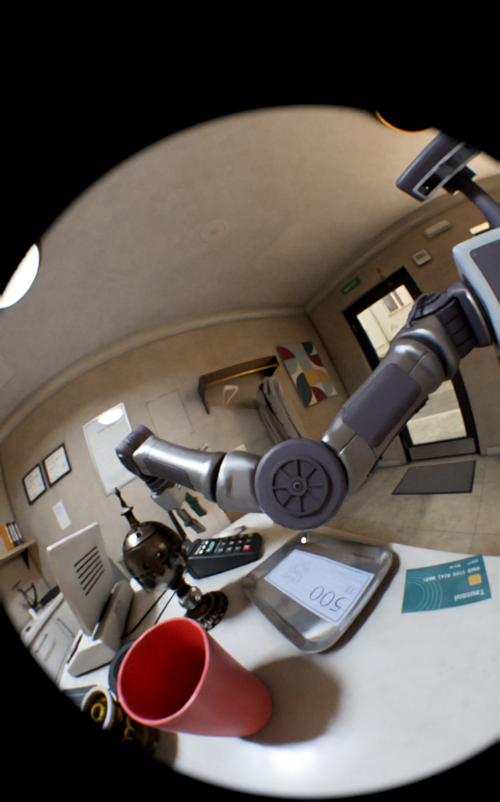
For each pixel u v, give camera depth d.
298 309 2.218
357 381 2.366
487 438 1.437
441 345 0.180
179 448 0.240
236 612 0.201
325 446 0.197
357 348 2.126
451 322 0.187
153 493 0.290
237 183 0.302
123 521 1.010
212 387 1.582
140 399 1.193
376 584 0.161
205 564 0.304
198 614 0.187
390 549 0.214
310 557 0.260
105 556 0.259
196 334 1.501
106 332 0.796
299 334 2.234
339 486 0.189
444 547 0.976
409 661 0.078
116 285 0.522
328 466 0.192
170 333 1.332
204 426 1.517
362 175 0.340
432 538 1.108
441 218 0.597
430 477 1.798
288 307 2.097
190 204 0.320
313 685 0.084
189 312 1.328
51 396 0.592
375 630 0.122
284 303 2.000
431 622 0.101
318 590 0.193
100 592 0.172
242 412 1.730
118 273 0.453
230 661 0.076
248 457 0.218
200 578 0.311
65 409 0.718
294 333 2.191
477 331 0.183
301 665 0.108
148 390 1.237
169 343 1.344
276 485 0.193
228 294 1.390
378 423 0.201
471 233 0.525
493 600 0.080
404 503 1.665
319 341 2.418
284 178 0.348
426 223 0.733
